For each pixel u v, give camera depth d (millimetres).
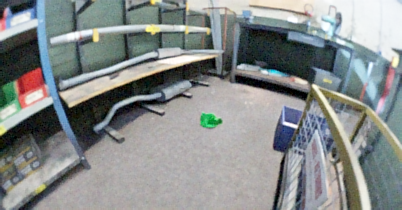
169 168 781
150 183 683
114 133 965
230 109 1402
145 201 588
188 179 721
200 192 652
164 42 1477
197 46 2178
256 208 558
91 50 887
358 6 850
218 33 2268
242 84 2094
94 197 551
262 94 1782
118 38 1060
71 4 582
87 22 761
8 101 343
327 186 205
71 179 605
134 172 735
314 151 349
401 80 158
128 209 537
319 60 1724
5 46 217
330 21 1222
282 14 1738
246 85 2064
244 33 2234
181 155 873
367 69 1198
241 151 906
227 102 1536
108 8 854
